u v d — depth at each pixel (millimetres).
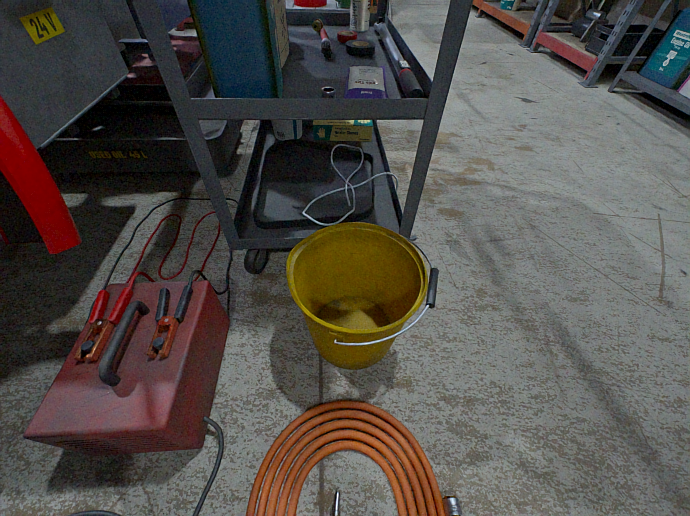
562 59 2481
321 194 996
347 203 968
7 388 700
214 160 1135
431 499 573
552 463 628
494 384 732
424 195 1225
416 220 1122
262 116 562
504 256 1012
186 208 1136
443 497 587
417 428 665
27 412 668
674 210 1197
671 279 963
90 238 1022
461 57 2459
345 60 802
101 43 741
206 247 1007
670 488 606
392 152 1443
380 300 845
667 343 815
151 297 639
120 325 541
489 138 1558
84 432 475
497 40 2829
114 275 921
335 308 858
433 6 3844
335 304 867
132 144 1064
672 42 1720
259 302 870
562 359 778
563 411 695
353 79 667
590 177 1339
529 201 1214
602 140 1570
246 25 486
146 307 606
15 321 813
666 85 1760
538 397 714
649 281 956
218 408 682
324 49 825
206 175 646
